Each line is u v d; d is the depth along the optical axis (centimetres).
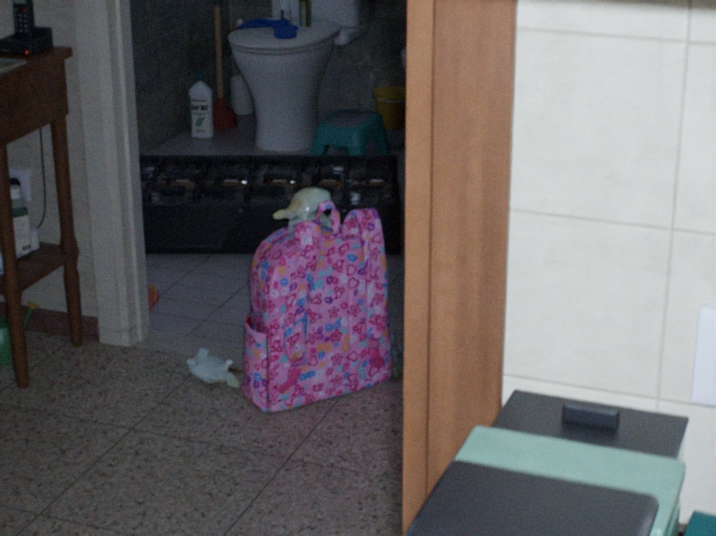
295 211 324.2
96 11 337.8
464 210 114.6
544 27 108.2
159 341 374.4
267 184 451.6
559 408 102.8
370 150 531.0
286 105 520.2
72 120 352.9
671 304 112.6
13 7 336.8
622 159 109.7
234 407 339.5
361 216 322.7
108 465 313.9
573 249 113.9
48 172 361.2
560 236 113.9
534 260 115.5
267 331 327.7
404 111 554.7
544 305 116.6
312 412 337.0
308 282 320.8
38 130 357.7
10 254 335.1
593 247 113.2
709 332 111.1
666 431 99.5
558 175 112.1
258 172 463.3
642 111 107.8
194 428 329.8
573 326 116.4
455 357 119.8
